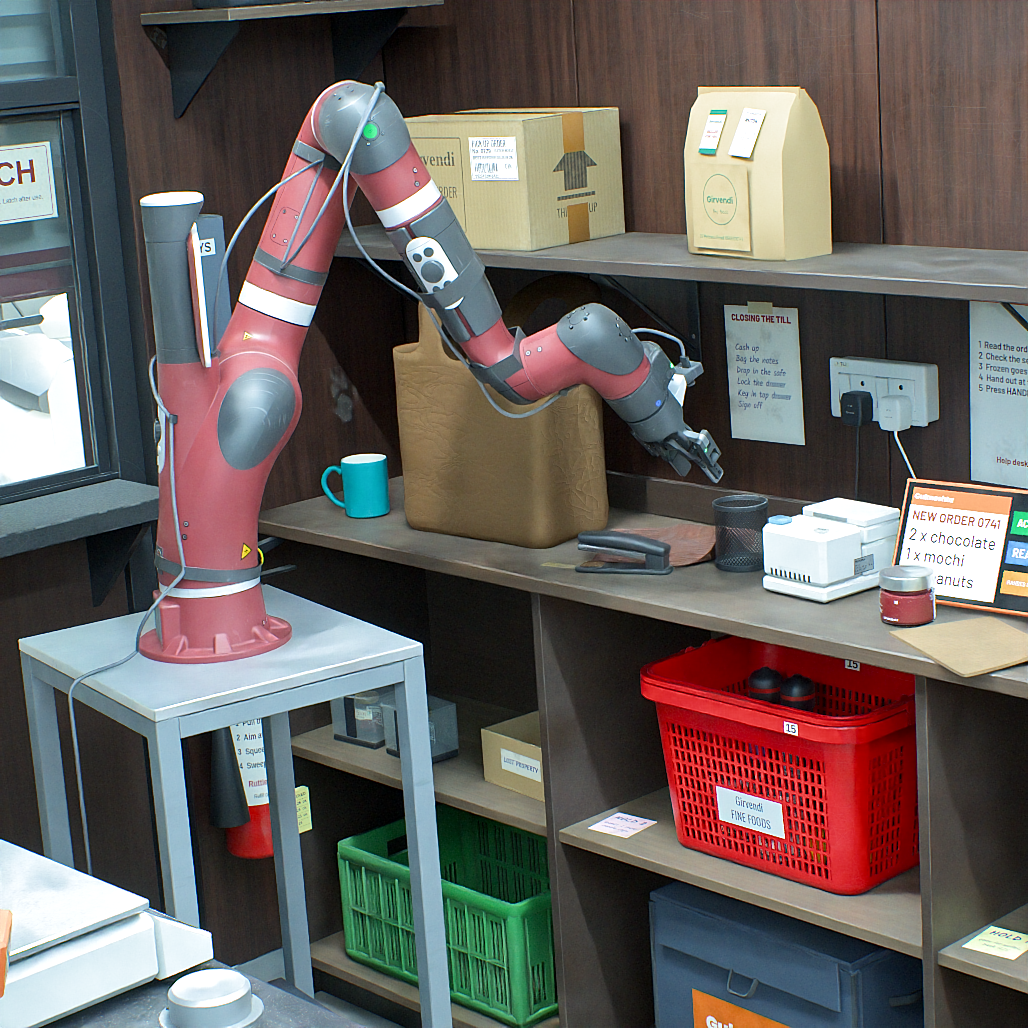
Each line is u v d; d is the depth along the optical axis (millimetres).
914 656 2908
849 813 3161
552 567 3459
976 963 2969
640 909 3676
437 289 3083
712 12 3460
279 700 2954
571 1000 3591
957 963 2990
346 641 3096
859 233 3341
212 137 3805
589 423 3608
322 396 4031
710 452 3219
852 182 3331
